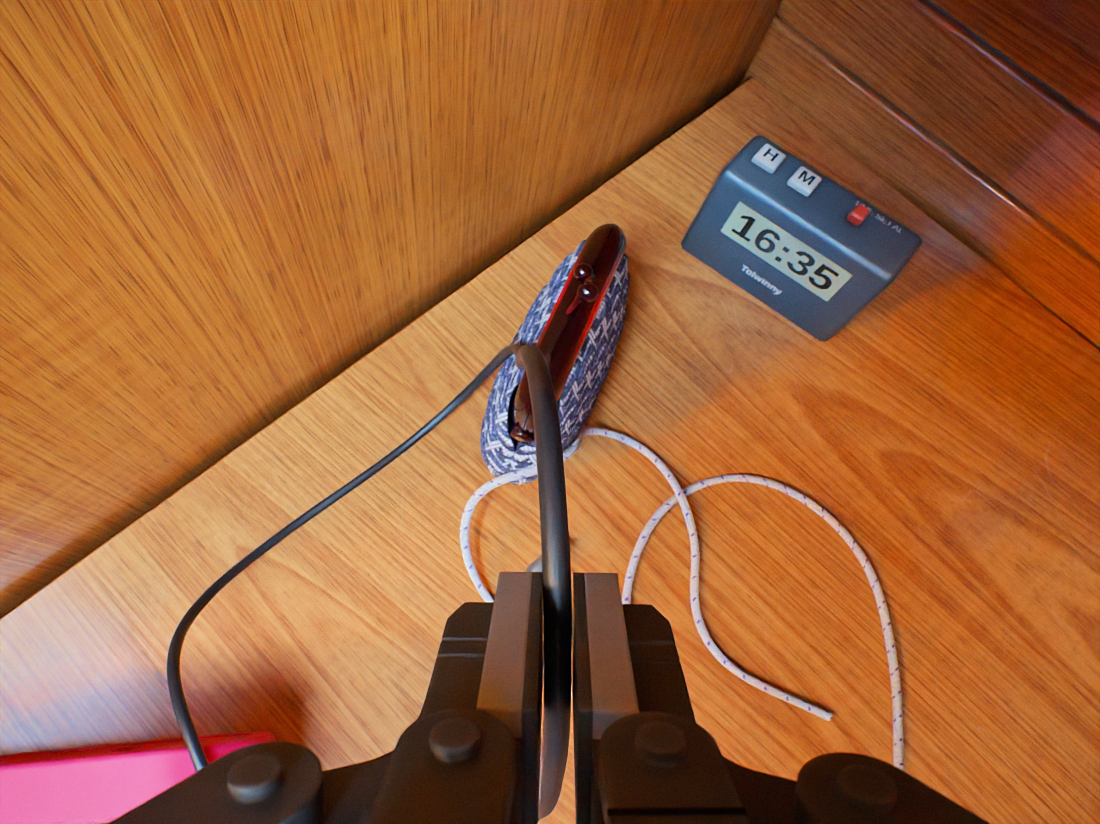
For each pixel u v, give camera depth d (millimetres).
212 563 339
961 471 391
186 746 253
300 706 323
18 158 171
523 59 285
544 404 129
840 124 454
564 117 345
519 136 329
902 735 340
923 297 426
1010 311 429
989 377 412
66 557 334
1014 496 390
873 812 70
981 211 426
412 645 336
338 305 331
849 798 71
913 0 377
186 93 189
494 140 316
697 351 400
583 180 420
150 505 352
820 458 386
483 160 323
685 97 432
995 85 375
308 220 267
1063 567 379
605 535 361
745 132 454
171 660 273
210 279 254
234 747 264
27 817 242
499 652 98
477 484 364
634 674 99
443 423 373
